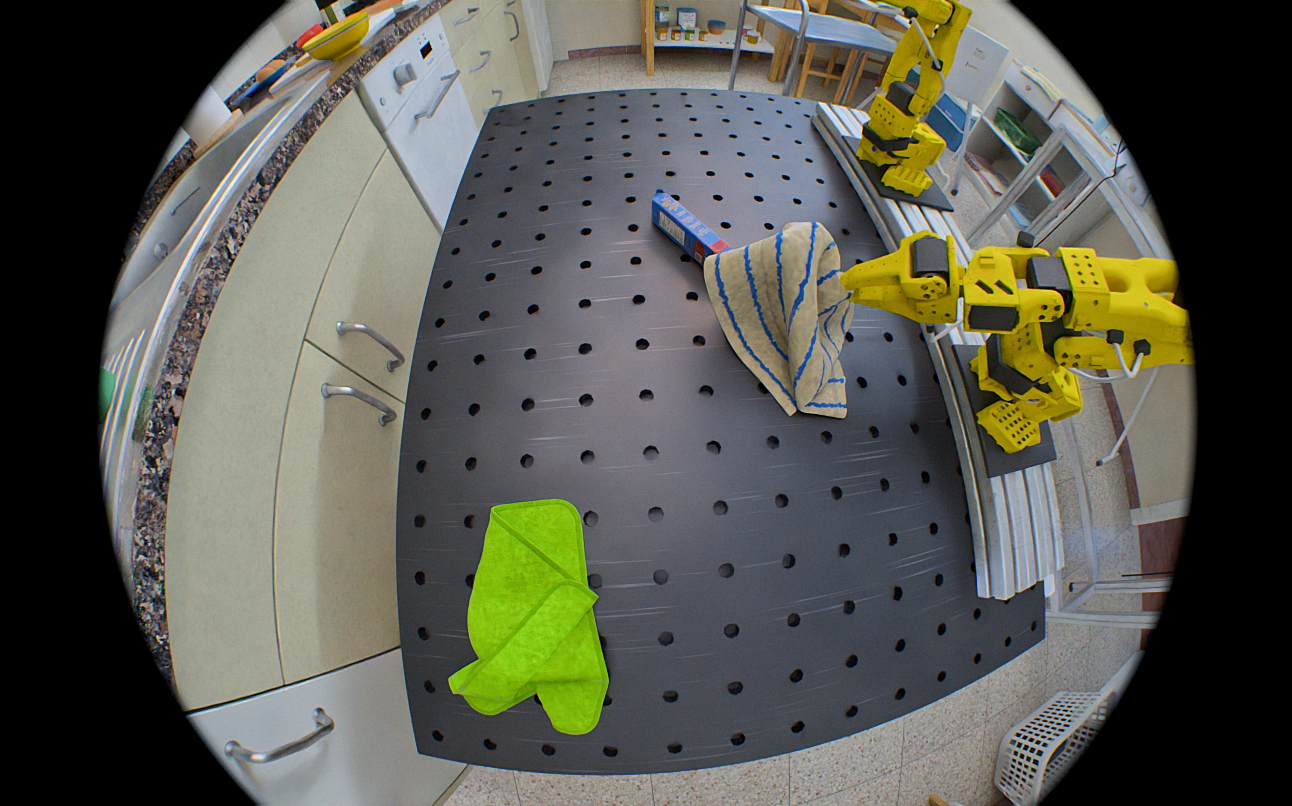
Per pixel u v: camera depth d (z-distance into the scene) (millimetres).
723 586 274
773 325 319
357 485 417
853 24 897
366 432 450
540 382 327
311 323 340
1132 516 877
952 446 308
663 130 451
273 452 276
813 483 299
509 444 309
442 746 223
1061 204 748
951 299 192
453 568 276
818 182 429
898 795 661
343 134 336
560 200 400
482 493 296
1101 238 931
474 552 281
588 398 335
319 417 355
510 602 261
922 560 275
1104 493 941
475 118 799
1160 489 715
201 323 163
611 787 729
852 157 402
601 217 390
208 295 167
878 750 732
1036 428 248
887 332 347
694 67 1792
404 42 388
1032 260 154
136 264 202
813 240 237
